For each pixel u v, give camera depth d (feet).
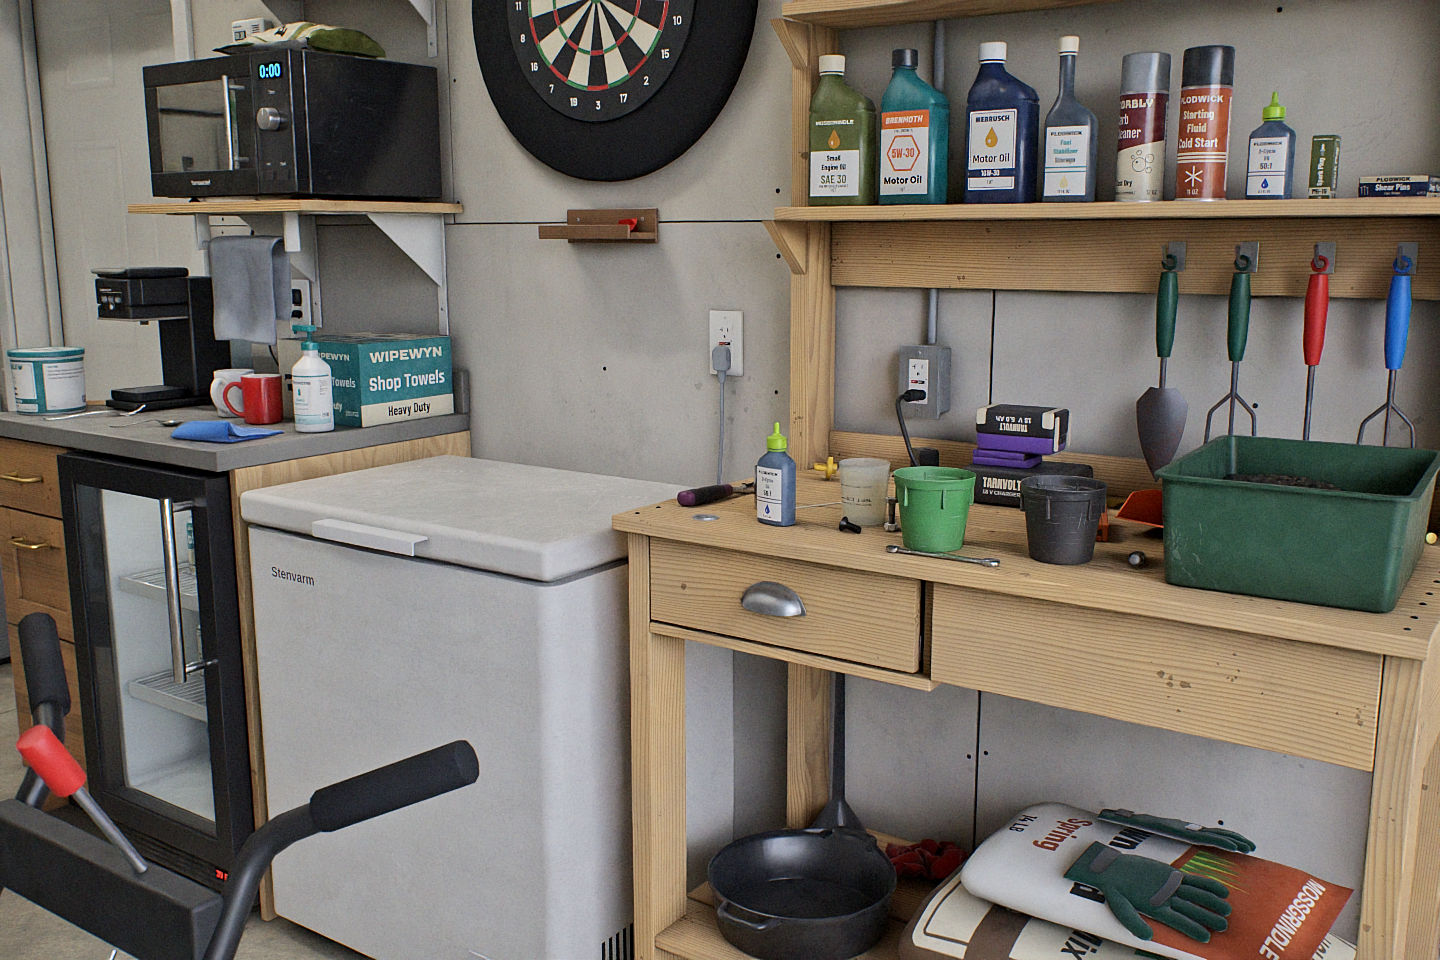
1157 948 5.466
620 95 7.925
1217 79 5.628
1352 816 6.256
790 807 7.775
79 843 3.054
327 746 7.518
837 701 7.351
